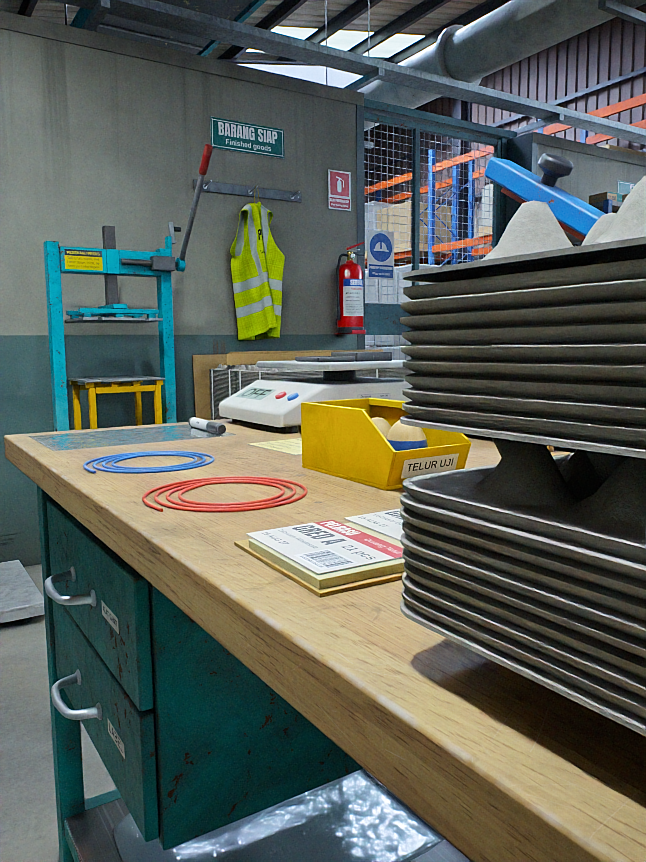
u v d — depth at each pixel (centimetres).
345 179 387.8
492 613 25.4
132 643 73.2
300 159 371.9
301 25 961.7
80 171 312.5
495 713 26.1
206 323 351.7
